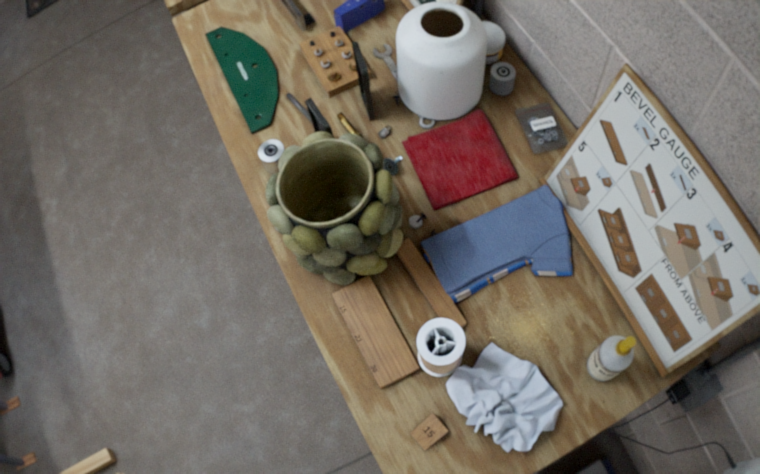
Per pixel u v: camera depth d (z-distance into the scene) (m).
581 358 1.035
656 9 0.798
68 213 2.300
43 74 2.634
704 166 0.834
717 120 0.790
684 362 0.959
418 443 1.006
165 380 2.004
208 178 2.295
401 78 1.200
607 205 1.038
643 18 0.839
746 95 0.703
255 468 1.868
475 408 0.987
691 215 0.880
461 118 1.243
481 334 1.070
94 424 1.957
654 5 0.797
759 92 0.675
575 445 0.978
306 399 1.945
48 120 2.509
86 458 1.910
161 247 2.200
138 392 1.993
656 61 0.865
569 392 1.015
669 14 0.775
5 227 2.310
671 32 0.793
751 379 0.962
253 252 2.160
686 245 0.903
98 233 2.250
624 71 0.918
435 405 1.029
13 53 2.735
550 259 1.097
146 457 1.902
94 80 2.568
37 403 1.999
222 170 2.303
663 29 0.807
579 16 1.006
